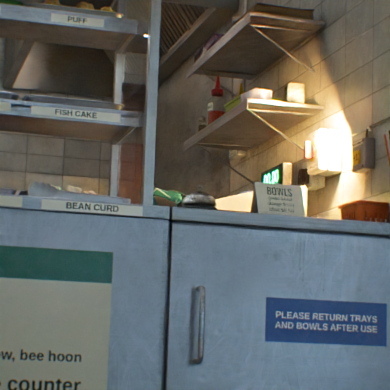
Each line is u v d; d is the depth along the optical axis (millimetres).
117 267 2396
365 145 3086
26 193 2616
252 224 2492
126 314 2387
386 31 3083
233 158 4297
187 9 4756
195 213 2458
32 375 2312
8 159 5840
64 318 2348
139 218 2426
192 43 4957
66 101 2740
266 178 3401
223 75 4180
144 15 5237
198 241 2456
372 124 3126
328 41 3500
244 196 3179
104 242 2396
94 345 2358
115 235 2405
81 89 5988
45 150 5902
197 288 2424
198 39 4893
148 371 2383
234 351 2443
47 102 2729
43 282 2346
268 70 4054
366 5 3232
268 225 2502
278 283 2495
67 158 5930
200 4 4431
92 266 2381
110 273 2390
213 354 2429
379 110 3088
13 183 5829
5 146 5845
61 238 2371
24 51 5181
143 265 2413
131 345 2381
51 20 2796
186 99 5170
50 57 5965
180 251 2441
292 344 2484
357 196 3188
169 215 2459
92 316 2365
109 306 2379
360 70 3237
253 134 3888
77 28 2893
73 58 6000
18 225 2349
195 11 4678
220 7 4454
